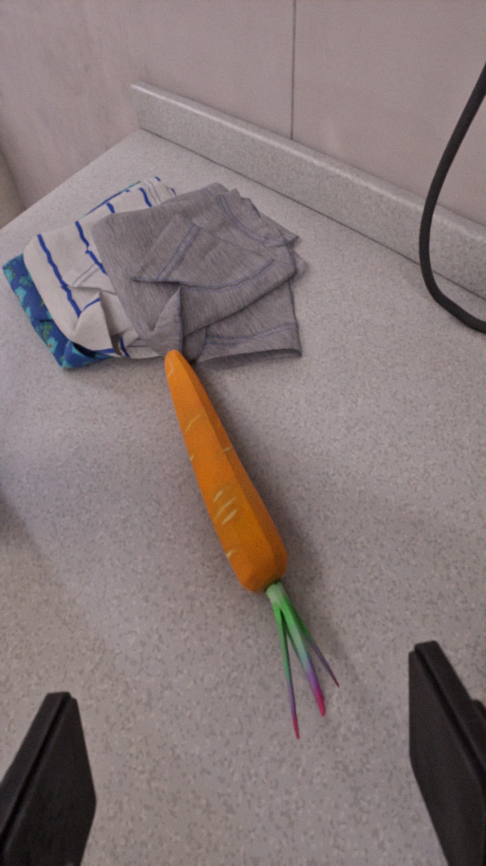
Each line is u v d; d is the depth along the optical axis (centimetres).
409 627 21.4
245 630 21.8
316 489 25.4
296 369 29.9
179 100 42.7
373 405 28.1
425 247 28.2
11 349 32.4
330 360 30.2
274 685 20.5
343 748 19.0
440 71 27.0
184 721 19.9
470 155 28.7
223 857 17.3
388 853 17.0
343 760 18.8
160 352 29.5
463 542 23.3
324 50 31.4
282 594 20.9
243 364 30.2
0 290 35.9
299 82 34.3
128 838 17.7
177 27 39.1
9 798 7.9
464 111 22.1
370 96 31.1
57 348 31.0
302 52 32.6
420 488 25.1
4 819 7.5
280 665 20.9
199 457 23.9
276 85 35.8
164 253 32.4
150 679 20.9
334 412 28.0
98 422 28.6
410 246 34.1
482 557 22.9
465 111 22.0
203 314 30.2
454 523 23.9
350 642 21.2
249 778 18.7
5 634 22.2
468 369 29.1
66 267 33.1
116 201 36.8
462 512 24.2
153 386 29.9
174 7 38.0
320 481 25.7
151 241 33.1
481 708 9.4
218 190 39.7
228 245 34.7
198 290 30.5
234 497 22.2
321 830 17.6
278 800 18.2
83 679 21.0
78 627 22.3
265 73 35.8
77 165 66.3
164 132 46.2
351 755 18.9
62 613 22.7
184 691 20.6
